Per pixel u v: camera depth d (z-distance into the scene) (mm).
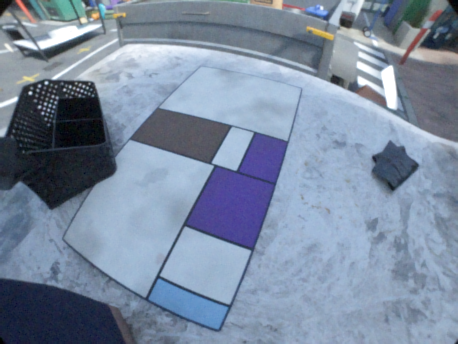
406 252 295
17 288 99
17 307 95
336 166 409
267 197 364
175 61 654
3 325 87
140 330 232
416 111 2008
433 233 314
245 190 371
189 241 317
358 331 228
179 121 468
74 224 318
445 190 378
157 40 1146
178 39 1100
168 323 244
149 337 227
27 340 94
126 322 236
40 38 2985
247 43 968
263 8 776
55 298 123
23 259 270
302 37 811
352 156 427
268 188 374
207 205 353
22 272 258
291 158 417
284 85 568
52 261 273
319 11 1426
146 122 467
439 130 1803
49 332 106
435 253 291
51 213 327
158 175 385
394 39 4258
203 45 1067
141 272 285
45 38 2982
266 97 528
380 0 7114
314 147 437
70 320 126
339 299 262
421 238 309
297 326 243
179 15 959
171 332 236
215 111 489
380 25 5535
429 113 2015
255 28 878
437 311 240
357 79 2252
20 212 321
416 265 280
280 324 247
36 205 334
